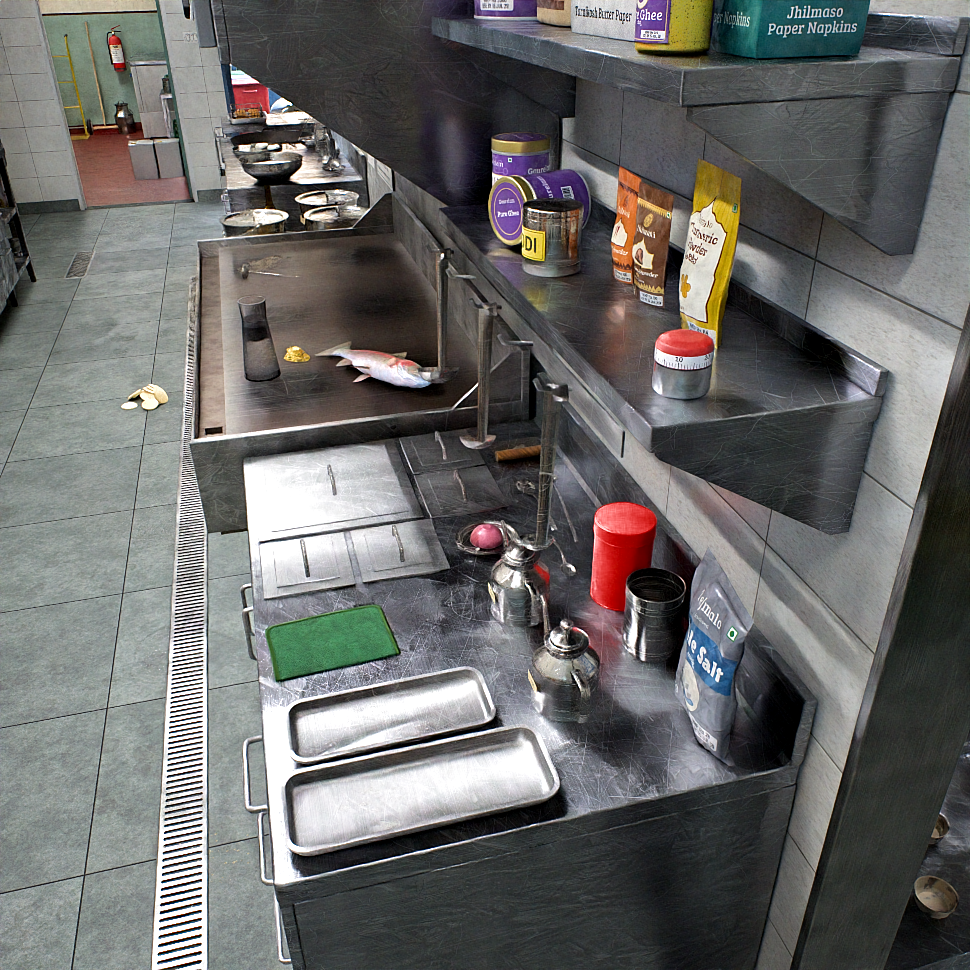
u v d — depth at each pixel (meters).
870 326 0.974
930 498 0.913
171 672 2.664
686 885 1.303
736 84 0.753
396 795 1.195
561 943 1.294
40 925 1.968
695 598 1.232
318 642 1.463
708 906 1.345
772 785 1.236
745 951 1.438
